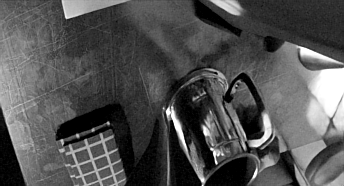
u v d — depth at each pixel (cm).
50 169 52.8
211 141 44.2
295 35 15.3
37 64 41.2
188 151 47.1
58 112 46.6
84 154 49.9
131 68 45.7
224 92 49.1
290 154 86.9
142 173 24.5
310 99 61.7
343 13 12.3
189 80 49.1
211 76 49.5
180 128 48.6
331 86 61.2
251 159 46.6
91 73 44.3
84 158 50.3
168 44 45.1
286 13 14.5
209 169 43.2
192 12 24.7
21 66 40.8
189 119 47.2
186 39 45.5
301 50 51.8
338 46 13.5
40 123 46.8
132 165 57.9
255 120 60.5
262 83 55.2
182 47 46.1
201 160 44.5
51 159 51.5
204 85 48.5
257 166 44.9
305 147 80.3
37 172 52.3
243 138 44.8
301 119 64.6
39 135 48.0
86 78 44.6
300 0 13.8
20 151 48.8
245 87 54.5
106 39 42.0
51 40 39.9
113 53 43.5
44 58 41.0
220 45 47.8
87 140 48.7
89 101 47.0
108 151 50.8
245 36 48.2
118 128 51.7
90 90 45.9
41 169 52.2
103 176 53.8
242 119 59.2
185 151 48.2
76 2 36.4
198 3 23.2
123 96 48.2
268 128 43.1
